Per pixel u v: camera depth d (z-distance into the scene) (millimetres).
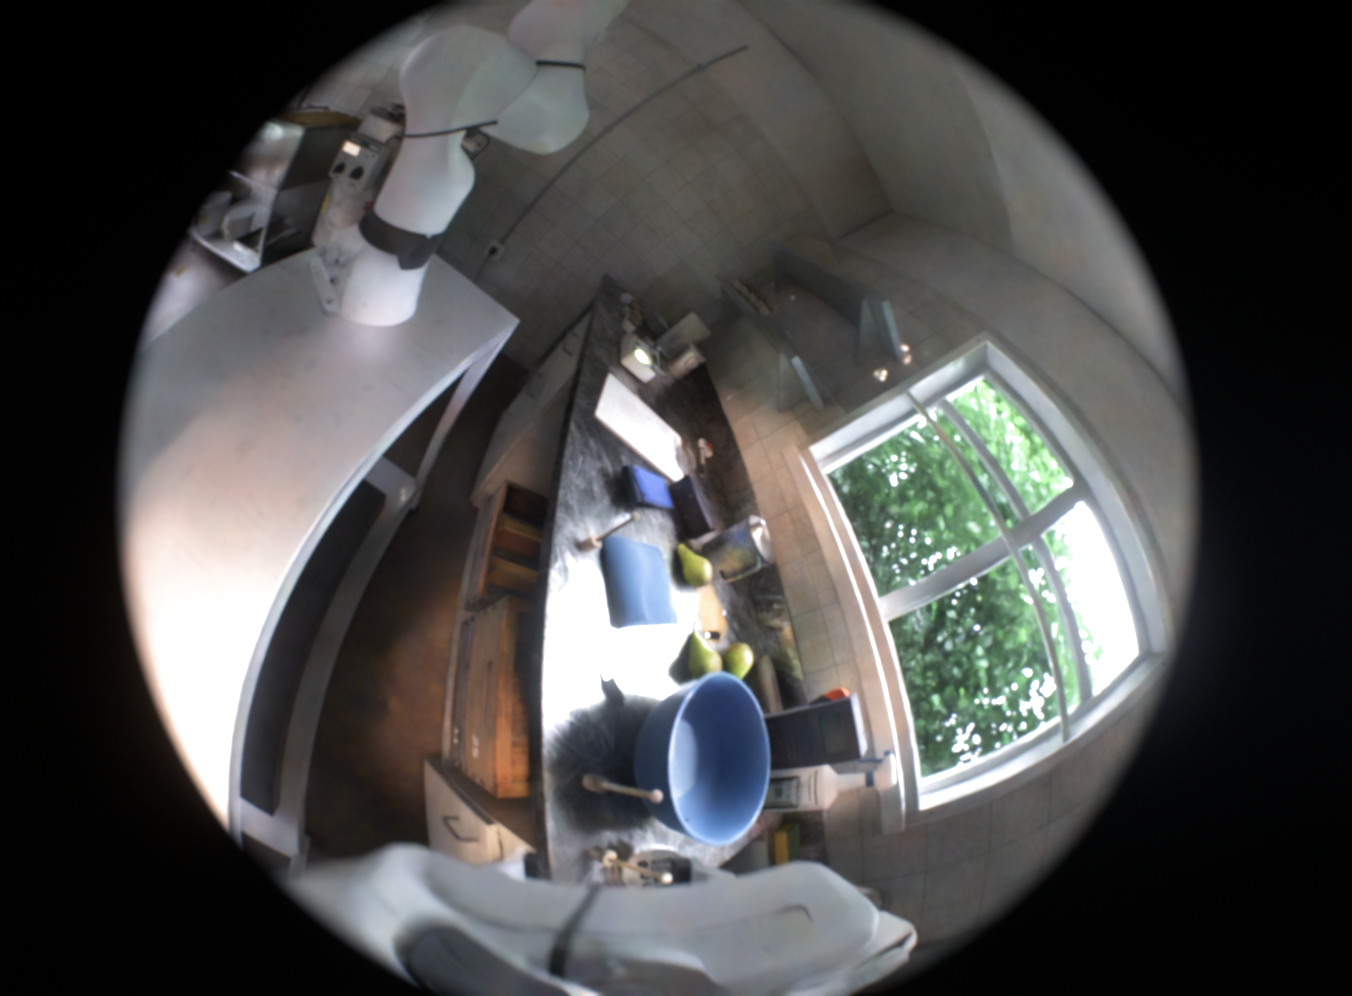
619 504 563
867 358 835
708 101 615
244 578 92
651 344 1155
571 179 917
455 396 624
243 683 59
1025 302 415
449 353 365
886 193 857
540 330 1552
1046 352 367
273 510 132
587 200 1017
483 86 80
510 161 776
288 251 462
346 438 213
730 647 565
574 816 223
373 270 210
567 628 361
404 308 295
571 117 170
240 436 108
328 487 185
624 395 776
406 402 286
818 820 403
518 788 379
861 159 744
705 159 877
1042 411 403
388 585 799
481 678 542
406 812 426
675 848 264
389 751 521
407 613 812
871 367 824
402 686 677
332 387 208
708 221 1144
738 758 379
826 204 1009
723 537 681
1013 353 446
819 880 55
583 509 486
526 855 87
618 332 996
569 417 581
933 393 701
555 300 1424
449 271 423
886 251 913
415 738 612
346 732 447
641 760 273
